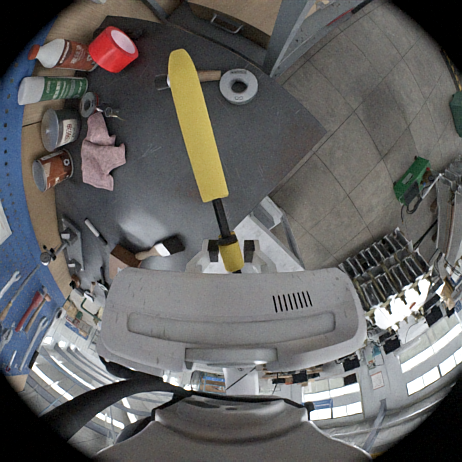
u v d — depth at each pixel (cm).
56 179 28.5
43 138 19.6
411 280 79.5
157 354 6.7
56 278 60.2
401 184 92.8
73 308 462.4
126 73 21.0
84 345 542.6
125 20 10.8
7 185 13.3
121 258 48.0
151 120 28.3
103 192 39.0
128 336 7.2
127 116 27.3
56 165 26.8
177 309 9.3
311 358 5.8
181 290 10.4
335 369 424.6
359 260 140.1
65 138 23.8
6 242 16.6
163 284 10.6
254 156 32.2
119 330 7.4
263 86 23.7
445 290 177.2
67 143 27.1
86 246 54.8
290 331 8.3
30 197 26.4
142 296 9.7
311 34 25.0
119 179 36.6
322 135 27.8
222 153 32.3
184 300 9.8
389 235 119.9
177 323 8.7
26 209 24.9
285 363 6.4
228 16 20.3
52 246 50.0
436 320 114.7
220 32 28.6
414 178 79.7
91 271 66.9
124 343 6.8
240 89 24.5
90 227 45.6
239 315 9.1
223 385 543.7
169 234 45.6
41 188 25.1
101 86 21.7
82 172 35.2
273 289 10.5
